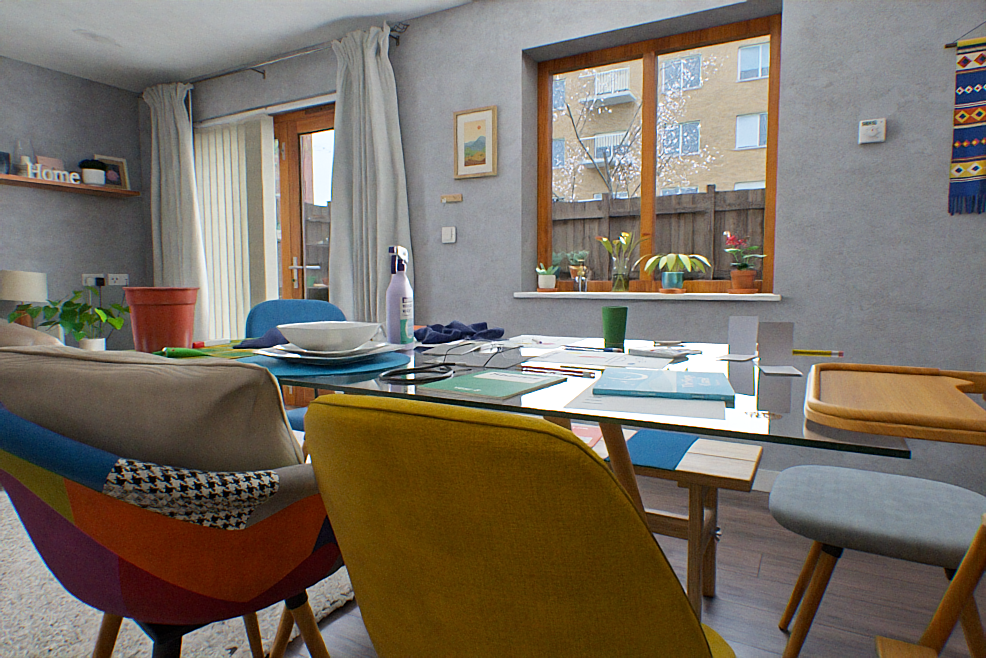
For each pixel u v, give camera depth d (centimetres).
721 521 225.1
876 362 234.3
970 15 213.3
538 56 309.1
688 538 149.8
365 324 136.2
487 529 45.8
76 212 425.3
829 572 120.9
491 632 50.2
